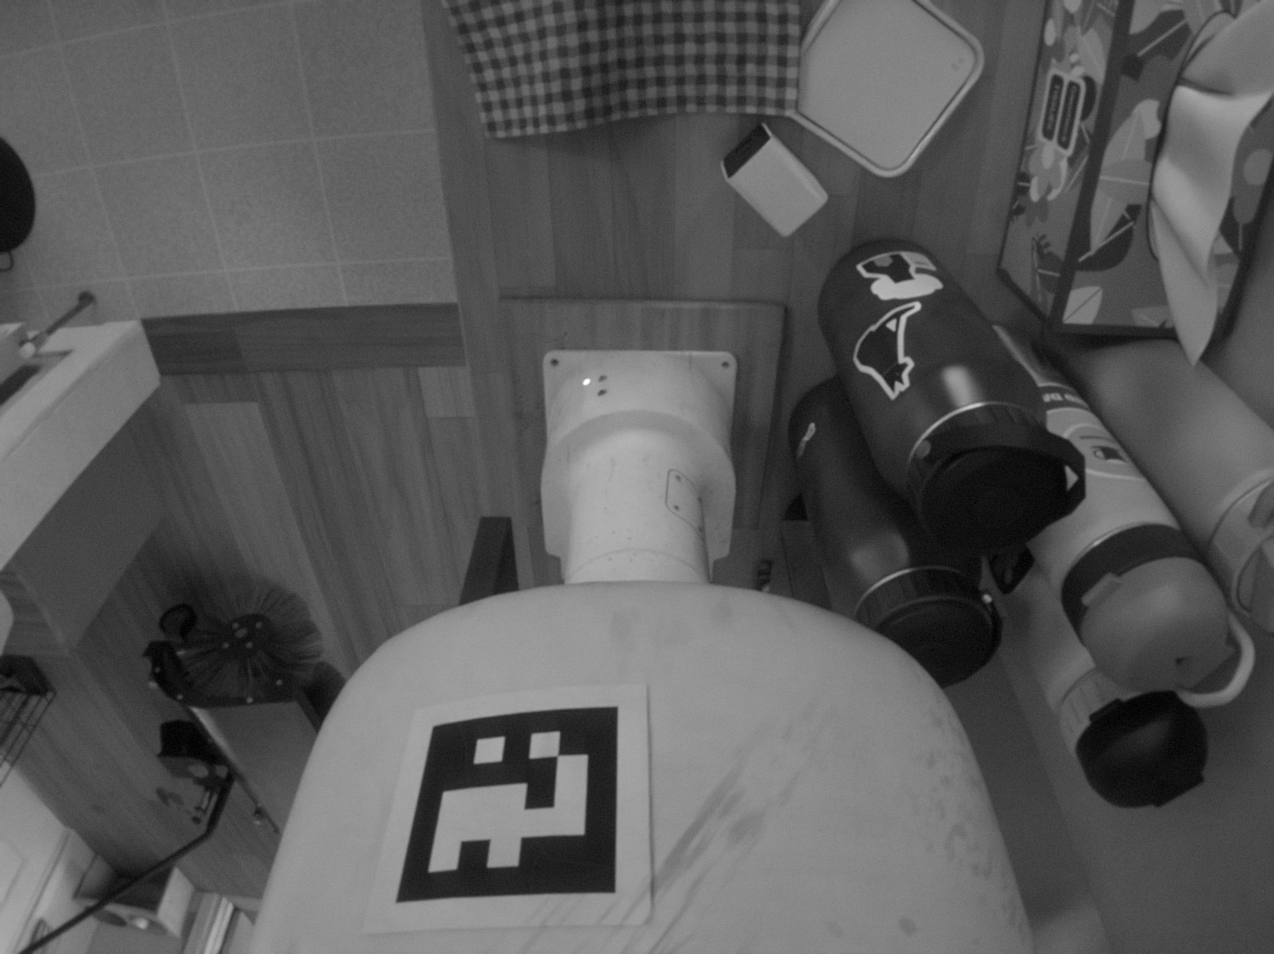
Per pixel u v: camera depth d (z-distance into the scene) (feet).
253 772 5.765
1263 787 1.248
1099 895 1.787
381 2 3.702
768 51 1.348
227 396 5.136
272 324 4.800
